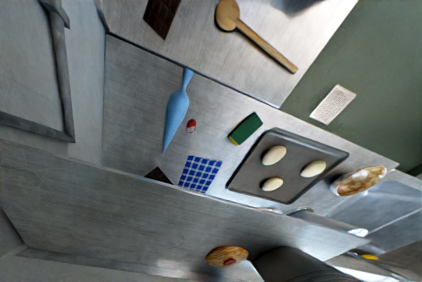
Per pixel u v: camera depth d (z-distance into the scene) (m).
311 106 0.974
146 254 0.318
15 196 0.207
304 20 0.328
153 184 0.190
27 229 0.261
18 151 0.161
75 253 0.320
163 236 0.270
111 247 0.300
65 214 0.232
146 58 0.373
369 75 0.865
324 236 0.263
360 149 0.525
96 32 0.320
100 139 0.502
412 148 1.155
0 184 0.193
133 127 0.485
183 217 0.233
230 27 0.332
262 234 0.262
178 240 0.279
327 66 0.841
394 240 0.995
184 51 0.364
